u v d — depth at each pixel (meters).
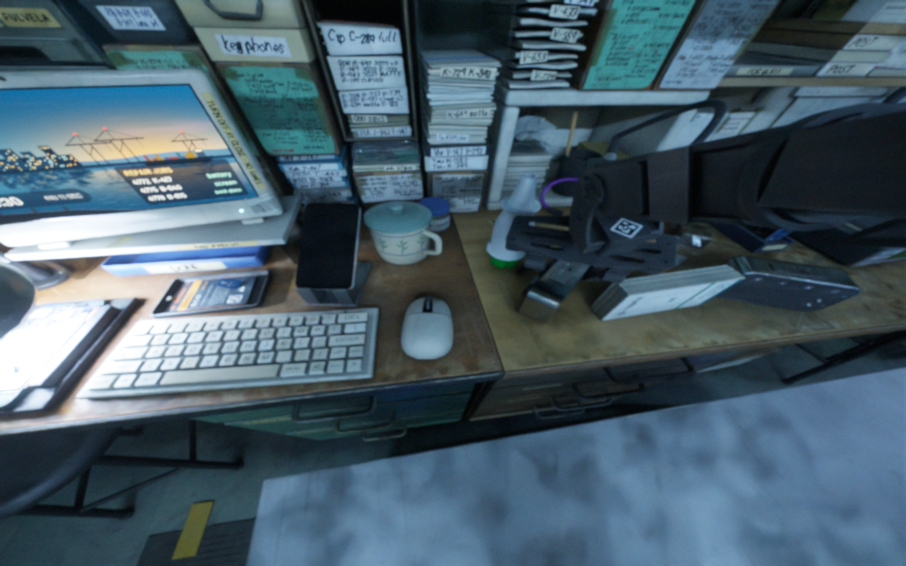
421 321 0.339
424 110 0.479
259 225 0.412
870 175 0.065
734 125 0.754
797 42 0.498
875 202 0.065
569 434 0.287
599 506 0.246
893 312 0.412
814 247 0.513
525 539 0.229
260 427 0.527
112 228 0.367
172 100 0.296
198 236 0.390
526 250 0.302
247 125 0.400
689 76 0.409
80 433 0.512
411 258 0.441
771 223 0.095
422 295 0.414
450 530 0.232
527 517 0.239
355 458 0.846
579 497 0.250
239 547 0.701
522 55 0.366
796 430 0.295
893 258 0.474
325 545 0.224
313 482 0.253
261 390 0.308
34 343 0.319
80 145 0.301
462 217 0.569
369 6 0.449
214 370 0.307
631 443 0.282
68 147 0.299
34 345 0.317
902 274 0.474
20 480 0.461
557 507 0.244
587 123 0.659
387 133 0.460
